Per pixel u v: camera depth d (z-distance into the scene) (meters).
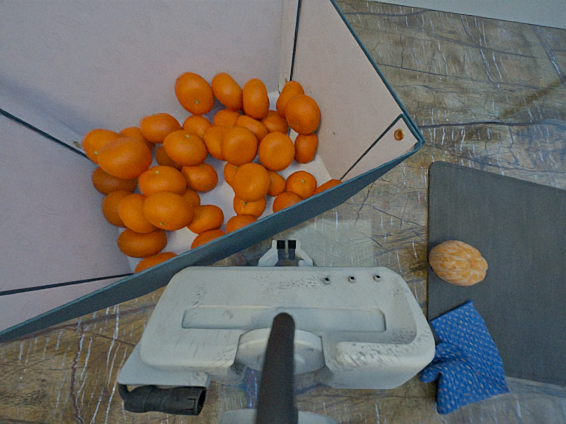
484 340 0.280
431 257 0.284
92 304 0.129
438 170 0.343
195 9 0.196
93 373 0.231
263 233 0.190
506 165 0.366
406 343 0.100
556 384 0.280
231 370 0.112
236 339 0.111
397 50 0.405
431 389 0.265
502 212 0.337
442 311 0.287
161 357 0.105
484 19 0.458
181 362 0.103
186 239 0.274
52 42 0.173
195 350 0.107
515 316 0.297
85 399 0.225
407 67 0.397
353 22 0.410
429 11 0.444
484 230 0.325
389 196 0.326
